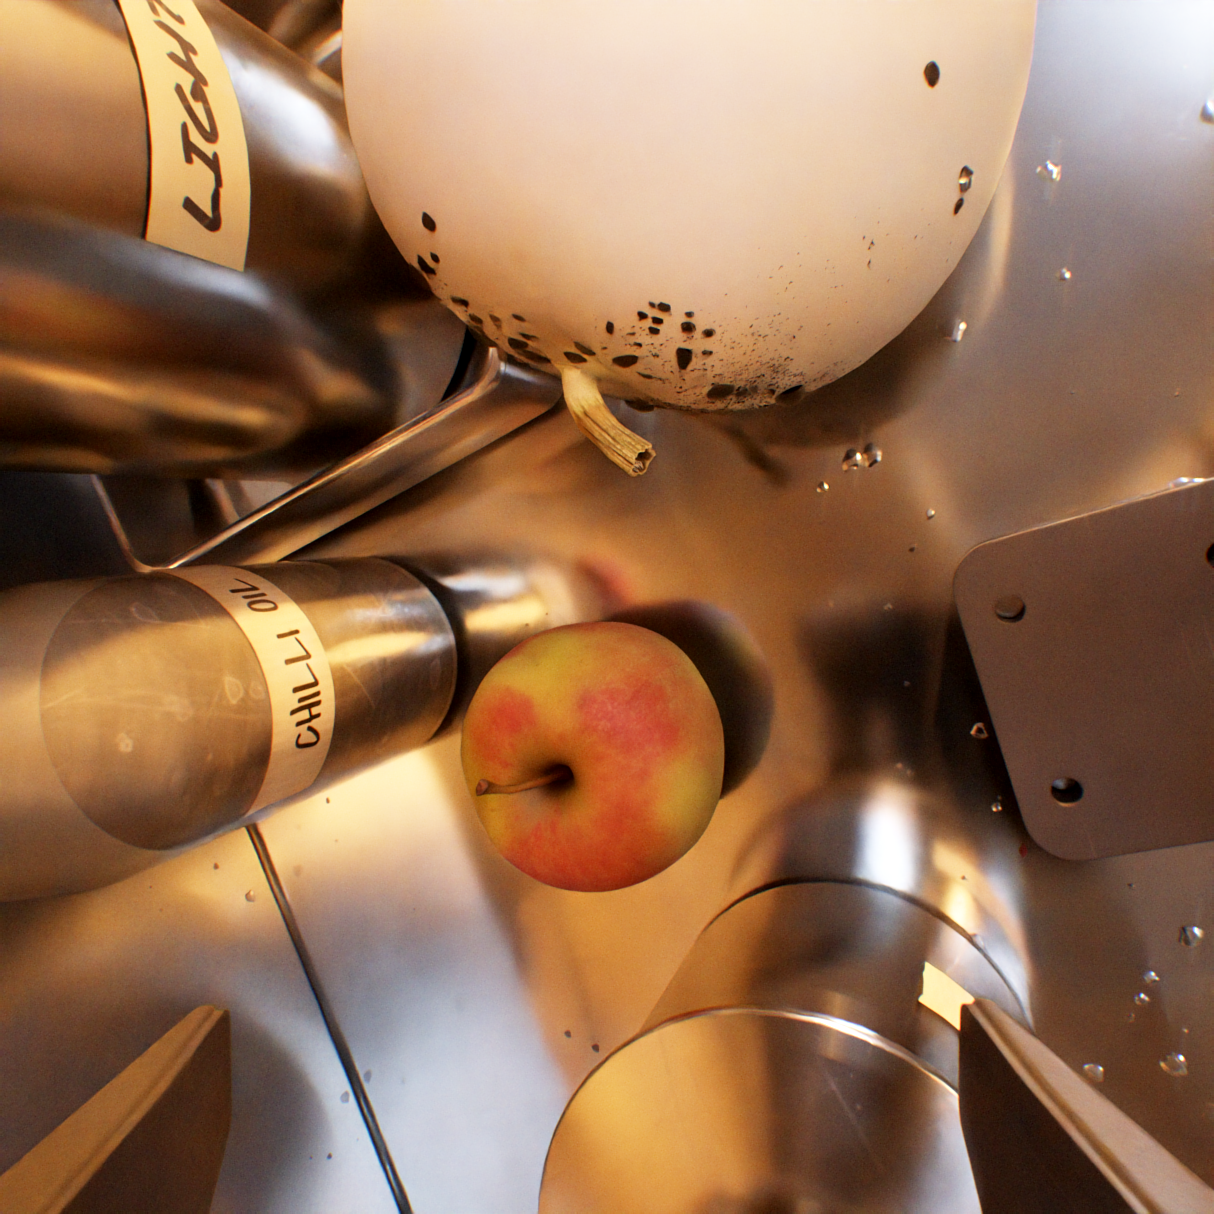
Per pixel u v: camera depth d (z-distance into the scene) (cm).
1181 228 21.0
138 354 17.1
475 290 16.6
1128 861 22.4
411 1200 29.5
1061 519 22.2
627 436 17.5
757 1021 17.4
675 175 13.6
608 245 14.4
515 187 14.3
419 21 14.1
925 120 14.1
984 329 22.3
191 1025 9.0
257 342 19.2
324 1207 27.3
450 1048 28.7
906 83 13.7
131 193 15.6
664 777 20.5
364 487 25.1
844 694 24.1
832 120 13.5
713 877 25.6
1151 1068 22.6
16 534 27.4
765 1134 17.1
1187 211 20.9
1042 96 21.6
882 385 23.1
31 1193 6.9
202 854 28.4
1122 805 21.2
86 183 14.9
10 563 26.9
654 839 20.8
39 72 14.1
